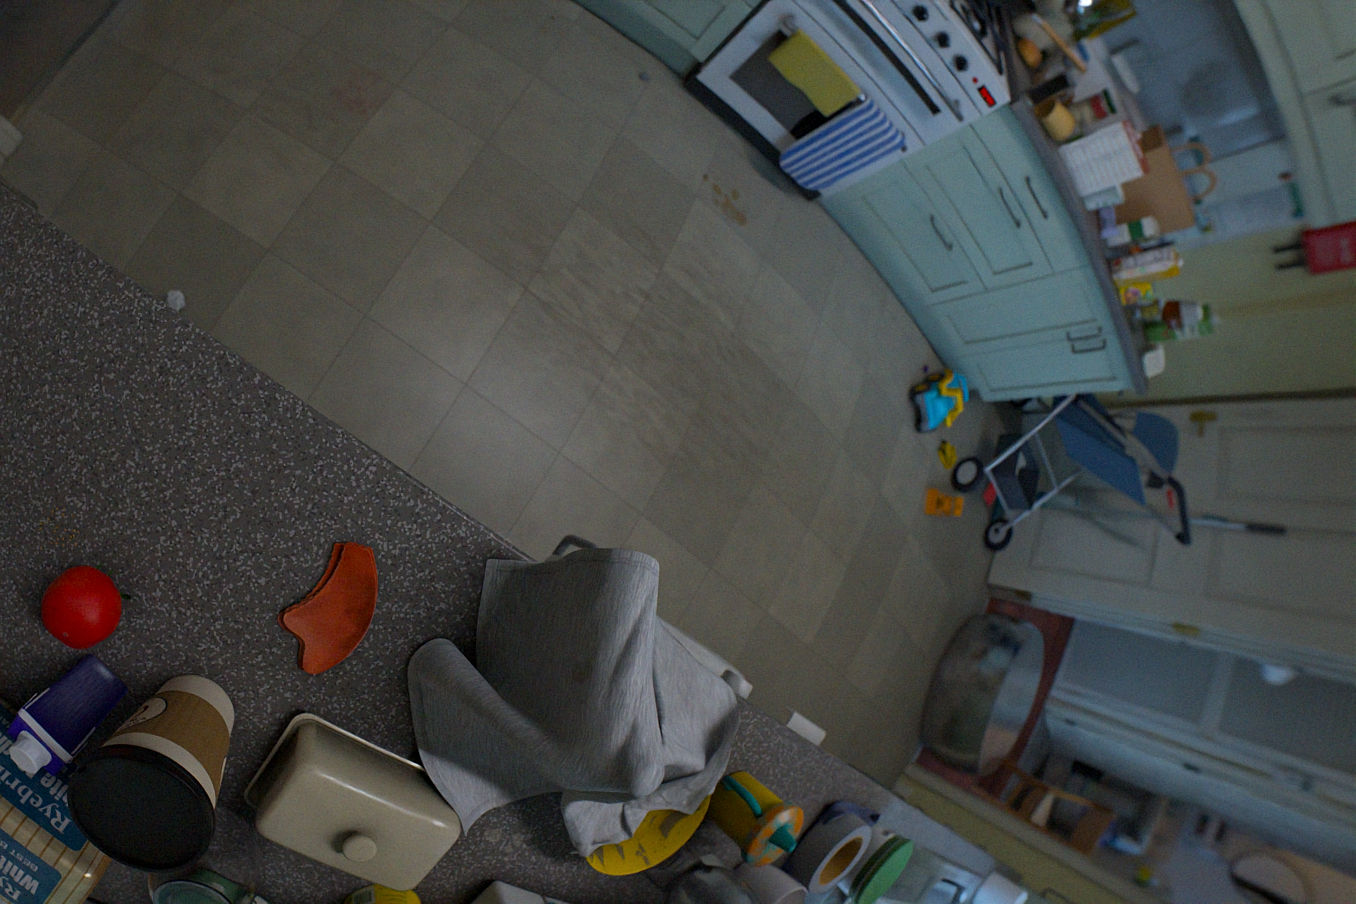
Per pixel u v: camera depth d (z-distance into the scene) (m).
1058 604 0.890
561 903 0.368
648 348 1.342
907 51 0.644
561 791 0.385
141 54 1.364
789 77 0.983
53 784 0.330
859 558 1.323
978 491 1.351
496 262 1.346
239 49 1.369
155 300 0.409
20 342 0.405
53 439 0.401
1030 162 0.553
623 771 0.215
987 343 1.051
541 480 1.317
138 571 0.397
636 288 1.351
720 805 0.369
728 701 0.395
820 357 1.356
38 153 1.341
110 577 0.396
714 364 1.344
